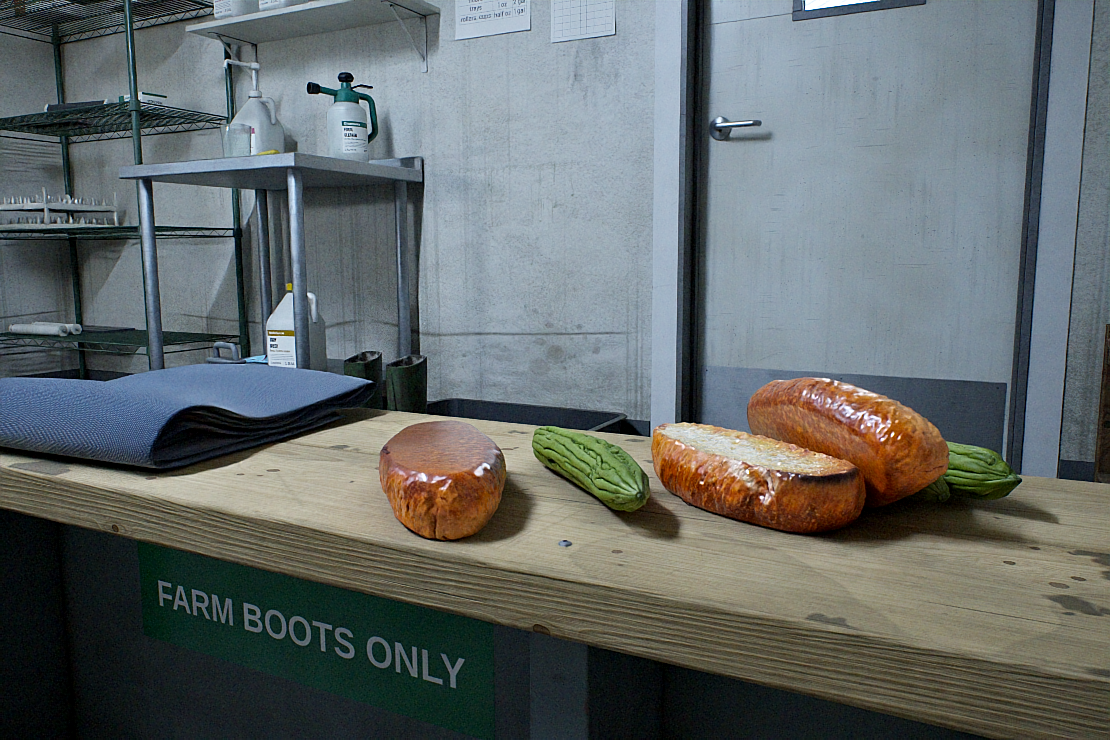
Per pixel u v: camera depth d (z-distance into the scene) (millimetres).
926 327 2295
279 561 532
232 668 801
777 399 573
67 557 905
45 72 3681
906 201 2280
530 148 2675
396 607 695
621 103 2515
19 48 3578
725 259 2530
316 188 3105
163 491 589
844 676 373
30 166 3647
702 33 2465
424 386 2181
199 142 3357
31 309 3687
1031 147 2096
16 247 3615
